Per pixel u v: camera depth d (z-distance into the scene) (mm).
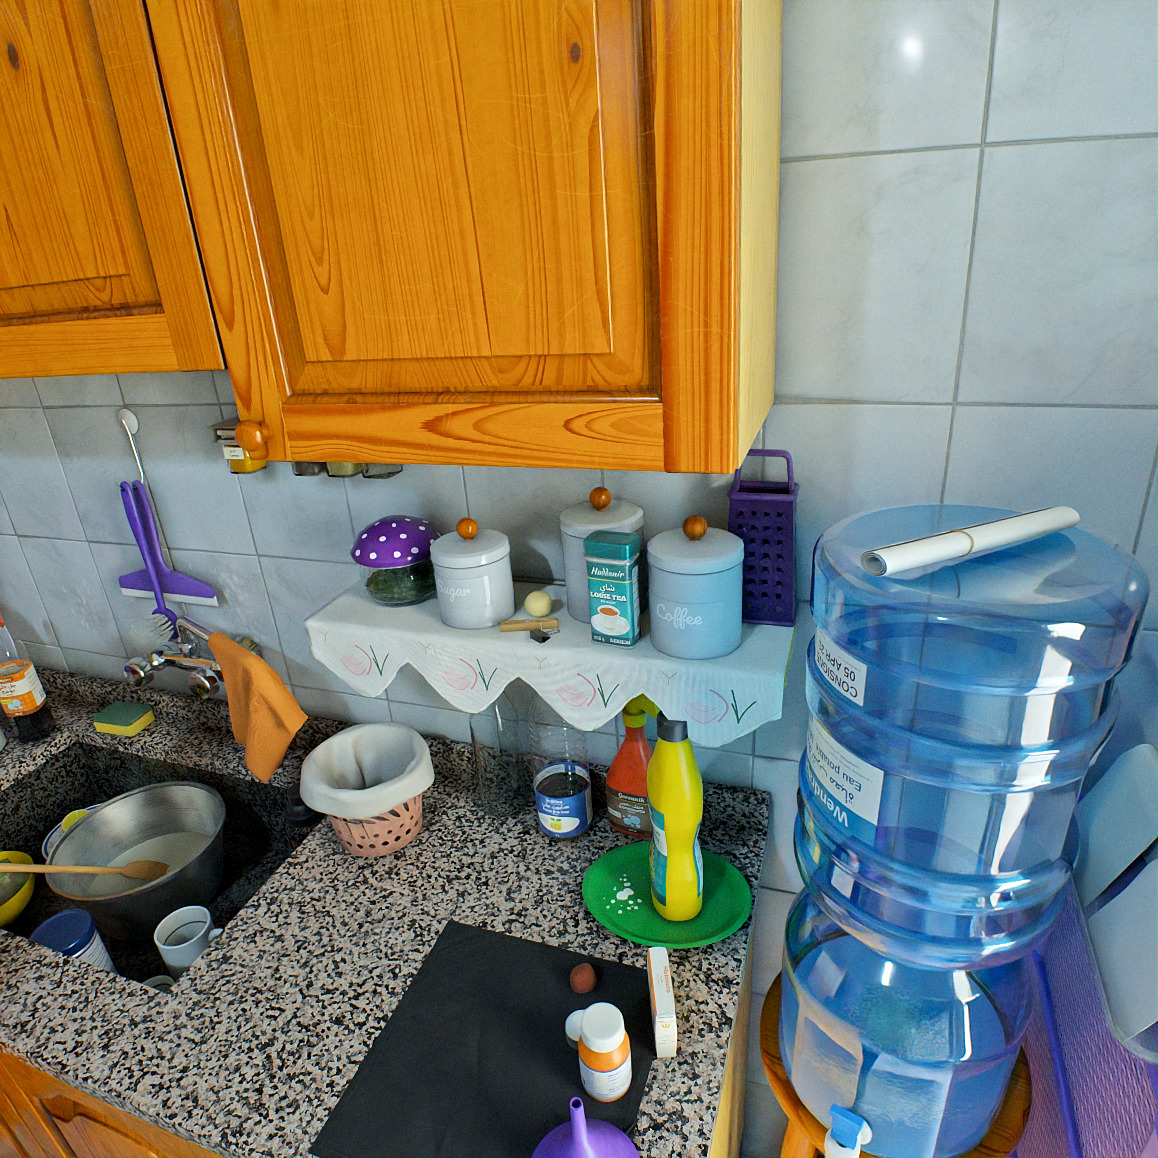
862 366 819
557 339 619
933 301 770
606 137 548
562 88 540
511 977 900
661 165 539
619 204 566
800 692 1007
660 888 937
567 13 519
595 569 852
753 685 818
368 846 1086
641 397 618
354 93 591
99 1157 989
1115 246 698
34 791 1402
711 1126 728
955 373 791
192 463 1204
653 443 627
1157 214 676
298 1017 867
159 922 1182
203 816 1355
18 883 1230
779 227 790
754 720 839
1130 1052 681
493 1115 751
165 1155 881
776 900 1169
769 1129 1414
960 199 725
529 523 1040
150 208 695
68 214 731
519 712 1186
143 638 1431
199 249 702
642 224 570
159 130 659
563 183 567
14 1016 881
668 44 506
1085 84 656
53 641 1540
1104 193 684
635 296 592
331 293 671
